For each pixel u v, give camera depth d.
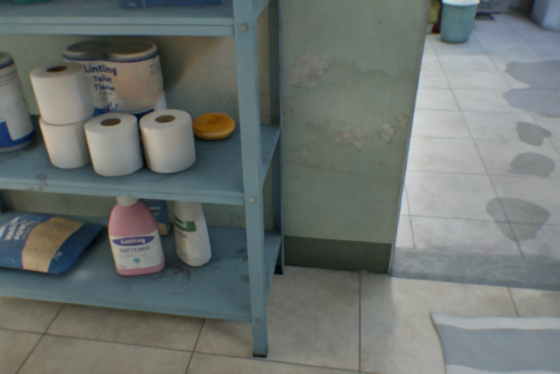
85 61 1.069
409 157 2.004
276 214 1.346
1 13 0.851
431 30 3.632
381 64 1.102
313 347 1.199
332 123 1.197
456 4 3.211
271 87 1.155
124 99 1.098
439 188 1.796
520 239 1.530
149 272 1.226
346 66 1.117
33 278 1.233
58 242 1.278
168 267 1.253
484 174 1.872
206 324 1.273
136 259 1.199
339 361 1.161
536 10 3.760
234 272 1.228
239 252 1.295
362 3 1.041
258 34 1.112
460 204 1.704
